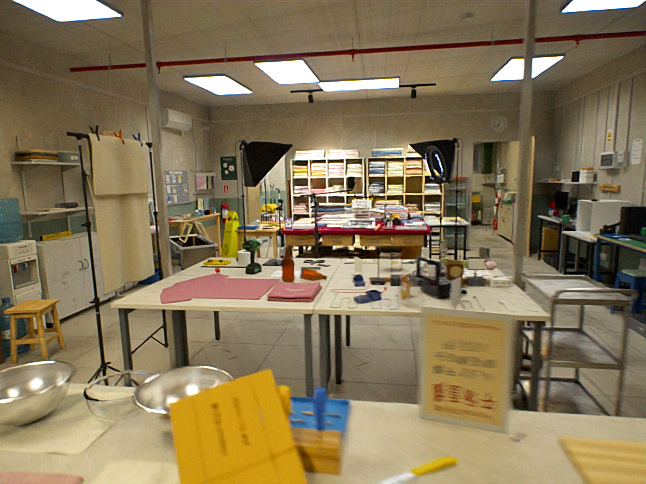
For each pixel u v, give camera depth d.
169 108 7.144
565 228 6.217
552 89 7.504
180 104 7.513
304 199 8.585
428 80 6.586
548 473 1.005
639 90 5.013
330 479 1.000
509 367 1.130
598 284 2.449
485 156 11.876
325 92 7.373
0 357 3.451
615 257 5.411
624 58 5.341
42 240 4.441
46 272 4.185
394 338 3.844
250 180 5.231
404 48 4.361
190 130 7.889
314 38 4.469
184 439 0.950
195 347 3.727
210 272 3.219
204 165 8.482
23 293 3.925
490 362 1.146
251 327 4.196
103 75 5.512
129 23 3.936
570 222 5.992
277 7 3.632
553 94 7.616
